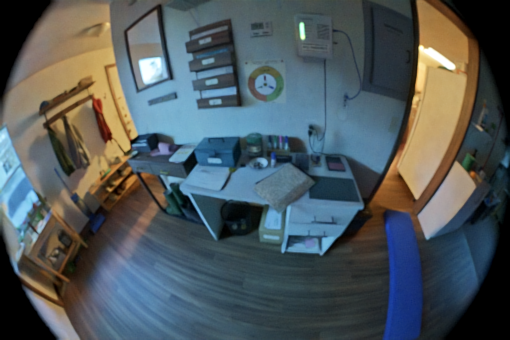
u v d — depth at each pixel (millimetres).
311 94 727
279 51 622
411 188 1194
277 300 795
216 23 558
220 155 853
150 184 2008
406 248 725
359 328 434
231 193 727
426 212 835
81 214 1164
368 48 450
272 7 465
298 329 579
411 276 506
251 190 731
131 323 487
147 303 702
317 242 1037
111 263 929
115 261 963
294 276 933
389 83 495
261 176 807
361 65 532
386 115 637
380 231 1040
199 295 843
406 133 2198
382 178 887
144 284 845
